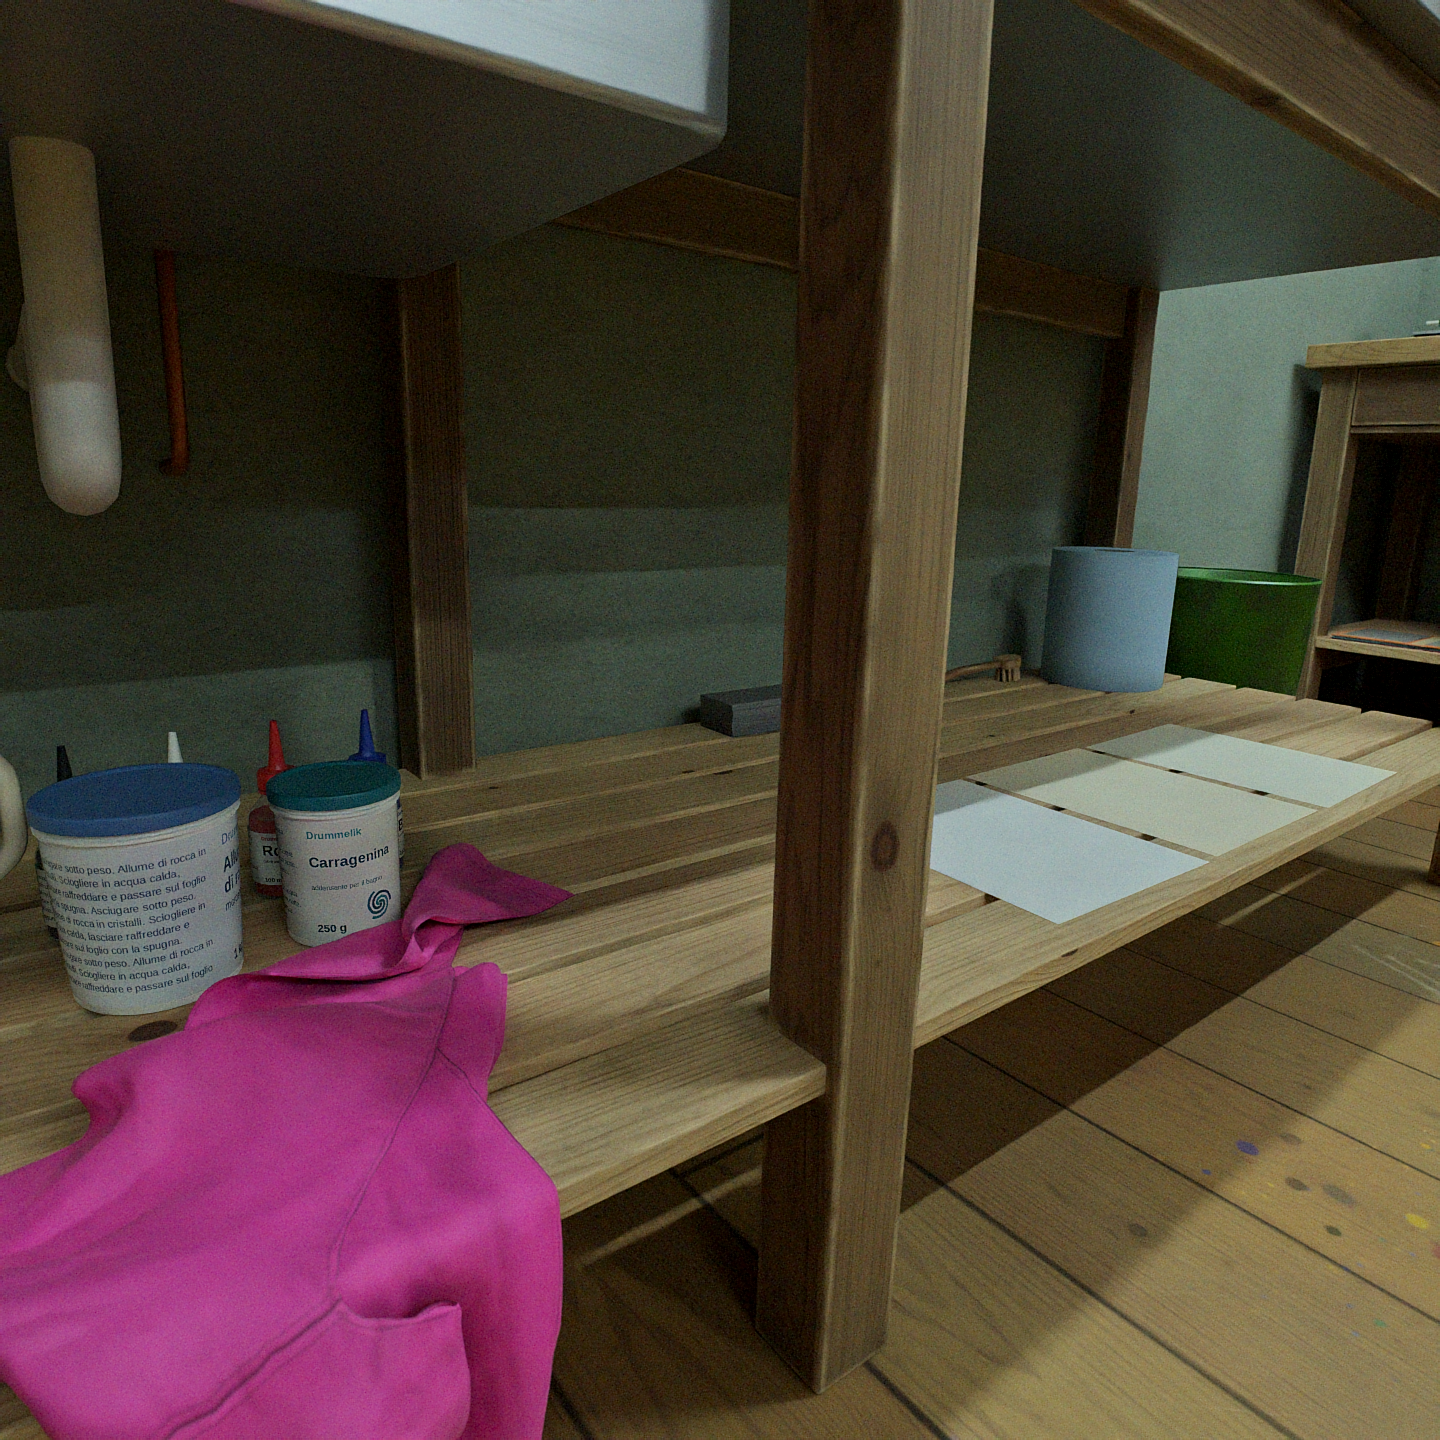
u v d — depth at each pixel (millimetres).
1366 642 2086
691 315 1135
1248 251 1291
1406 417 1952
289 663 939
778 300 1207
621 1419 531
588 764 1040
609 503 1120
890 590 445
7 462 771
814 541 462
